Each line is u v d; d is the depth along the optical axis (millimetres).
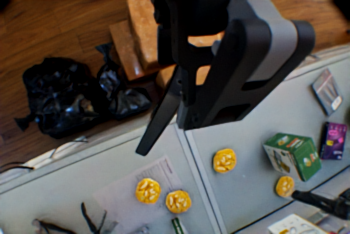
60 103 983
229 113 91
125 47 1170
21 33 1158
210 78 69
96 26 1250
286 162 448
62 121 995
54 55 1230
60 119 993
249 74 56
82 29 1236
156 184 463
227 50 51
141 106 1063
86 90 1041
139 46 994
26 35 1168
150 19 962
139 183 456
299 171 418
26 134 1277
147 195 458
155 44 975
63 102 981
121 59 1180
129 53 1180
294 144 420
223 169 485
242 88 66
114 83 1046
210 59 91
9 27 1131
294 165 423
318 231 308
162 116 144
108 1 1234
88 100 1041
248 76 57
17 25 1141
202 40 1014
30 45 1186
